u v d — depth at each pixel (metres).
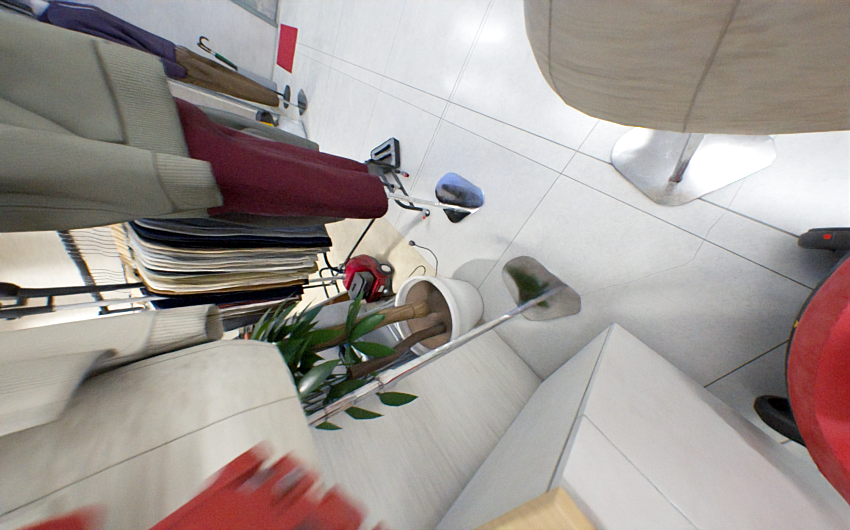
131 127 0.378
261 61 3.517
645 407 0.473
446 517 0.500
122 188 0.351
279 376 0.307
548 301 1.032
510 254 1.158
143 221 0.740
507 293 1.178
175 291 1.011
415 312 1.077
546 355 1.063
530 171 1.074
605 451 0.336
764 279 0.655
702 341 0.739
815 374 0.436
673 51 0.143
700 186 0.717
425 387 0.789
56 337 0.265
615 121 0.247
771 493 0.423
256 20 3.247
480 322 1.293
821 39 0.111
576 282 0.969
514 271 1.131
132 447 0.200
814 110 0.147
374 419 0.642
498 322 0.795
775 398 0.628
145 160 0.348
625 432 0.387
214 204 0.442
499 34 1.145
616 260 0.876
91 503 0.171
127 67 0.362
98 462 0.188
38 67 0.313
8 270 2.396
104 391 0.232
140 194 0.368
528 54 1.057
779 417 0.561
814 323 0.457
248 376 0.286
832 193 0.581
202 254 0.903
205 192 0.411
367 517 0.486
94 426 0.204
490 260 1.234
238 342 0.342
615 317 0.886
